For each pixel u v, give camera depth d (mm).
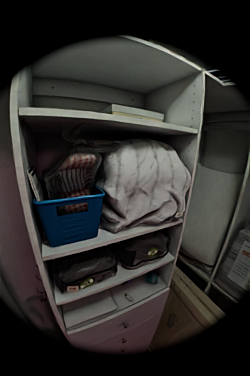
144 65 451
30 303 837
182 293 910
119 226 484
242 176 801
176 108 580
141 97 750
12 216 653
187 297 865
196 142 524
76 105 637
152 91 692
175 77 519
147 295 717
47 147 639
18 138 275
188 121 539
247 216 786
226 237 743
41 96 560
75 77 548
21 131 300
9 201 628
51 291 431
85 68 477
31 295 824
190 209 946
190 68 430
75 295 491
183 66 426
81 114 320
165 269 777
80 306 629
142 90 687
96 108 682
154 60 412
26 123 363
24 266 752
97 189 480
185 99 531
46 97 570
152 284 785
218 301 1071
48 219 377
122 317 636
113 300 667
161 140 692
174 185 531
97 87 636
